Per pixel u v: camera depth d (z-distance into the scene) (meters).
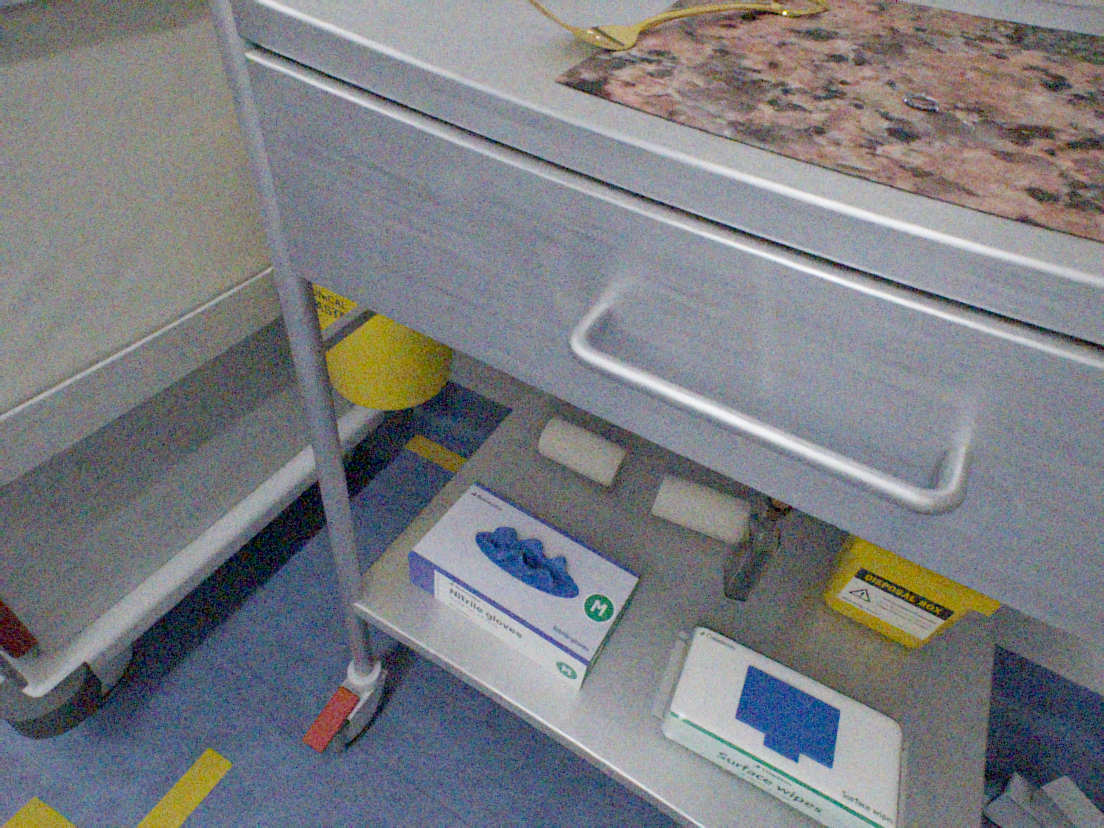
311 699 0.973
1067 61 0.378
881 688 0.750
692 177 0.282
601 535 0.842
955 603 0.705
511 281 0.354
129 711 0.947
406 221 0.366
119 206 0.599
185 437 0.801
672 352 0.331
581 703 0.701
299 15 0.333
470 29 0.346
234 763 0.914
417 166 0.341
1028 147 0.305
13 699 0.758
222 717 0.949
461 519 0.770
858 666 0.763
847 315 0.279
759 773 0.641
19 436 0.602
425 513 0.837
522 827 0.895
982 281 0.255
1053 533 0.294
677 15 0.365
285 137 0.374
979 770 0.707
